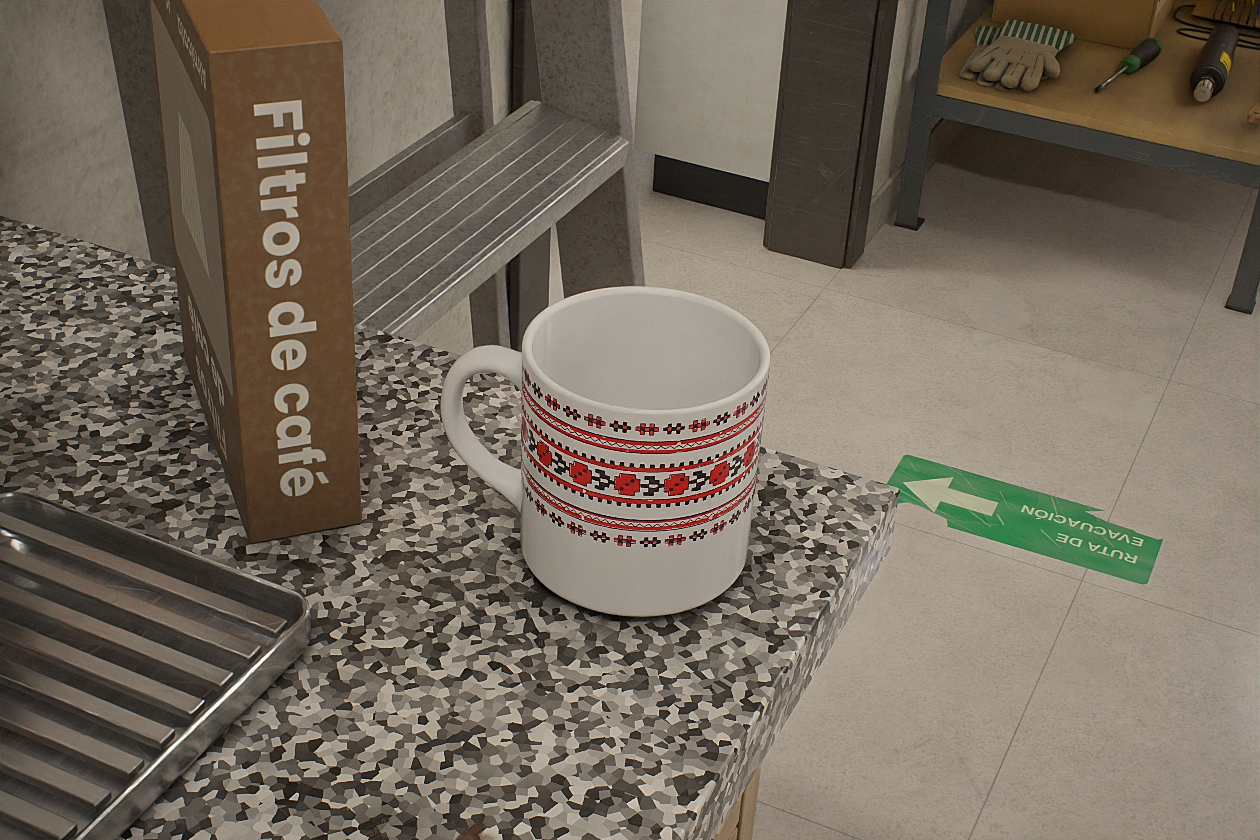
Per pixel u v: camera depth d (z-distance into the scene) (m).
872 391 2.428
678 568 0.570
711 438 0.546
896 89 2.727
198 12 0.538
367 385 0.701
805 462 0.670
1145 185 3.037
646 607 0.576
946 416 2.383
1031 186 3.011
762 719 0.559
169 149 0.640
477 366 0.577
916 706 1.893
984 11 3.129
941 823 1.751
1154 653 1.987
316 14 0.541
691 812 0.515
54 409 0.675
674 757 0.534
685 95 2.800
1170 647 1.998
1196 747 1.861
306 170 0.544
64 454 0.651
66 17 1.009
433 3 1.379
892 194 2.852
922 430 2.351
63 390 0.687
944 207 2.925
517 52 1.514
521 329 1.667
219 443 0.644
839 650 1.965
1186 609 2.057
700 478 0.552
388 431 0.674
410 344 0.729
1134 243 2.848
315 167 0.544
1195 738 1.873
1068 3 2.888
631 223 1.320
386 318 1.044
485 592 0.595
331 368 0.585
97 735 0.526
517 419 0.685
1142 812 1.777
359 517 0.621
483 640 0.575
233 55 0.516
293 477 0.602
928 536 2.152
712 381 0.607
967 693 1.915
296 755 0.526
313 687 0.552
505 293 1.381
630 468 0.545
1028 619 2.027
